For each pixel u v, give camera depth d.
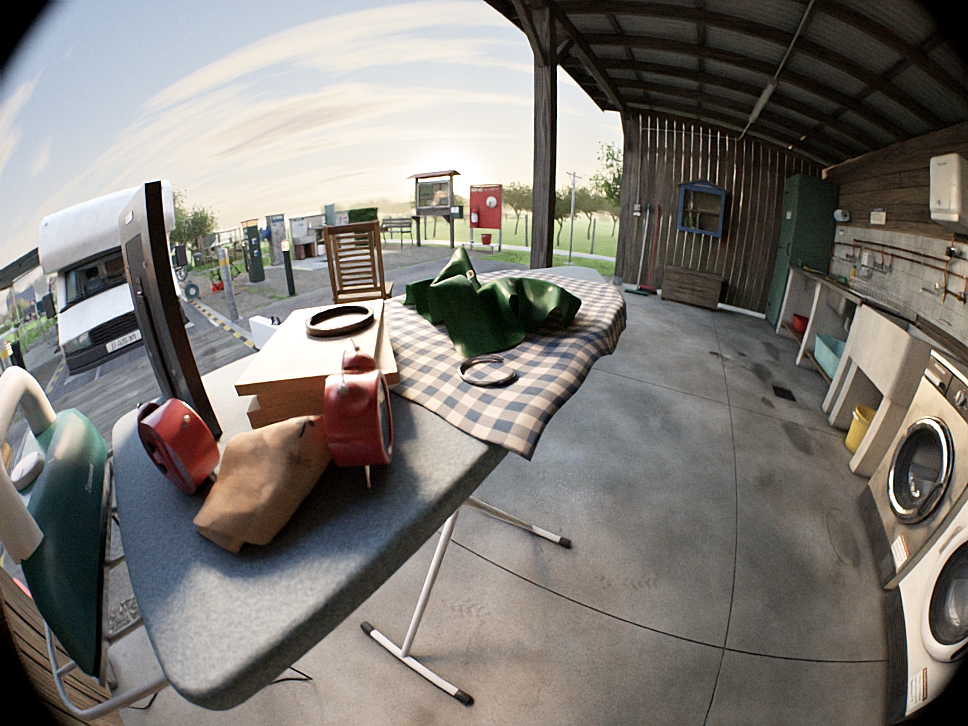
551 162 1.853
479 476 0.233
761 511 1.028
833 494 0.979
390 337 0.441
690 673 0.538
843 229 2.053
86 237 1.933
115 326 2.347
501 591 0.881
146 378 1.980
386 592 0.855
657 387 2.023
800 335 2.534
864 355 1.135
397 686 0.577
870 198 1.433
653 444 1.514
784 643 0.499
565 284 0.739
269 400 0.242
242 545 0.145
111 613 0.403
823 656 0.375
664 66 2.109
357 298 2.273
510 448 0.244
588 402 1.880
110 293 2.360
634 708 0.486
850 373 1.329
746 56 1.335
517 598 0.857
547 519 1.148
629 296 4.165
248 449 0.178
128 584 0.552
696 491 1.202
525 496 1.257
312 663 0.590
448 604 0.835
